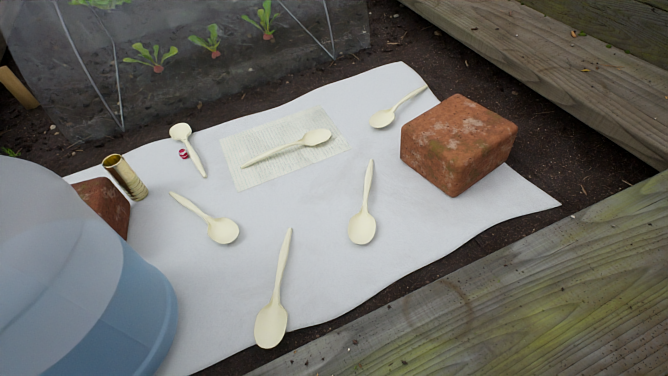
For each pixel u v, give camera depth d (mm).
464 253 410
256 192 499
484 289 308
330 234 441
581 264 314
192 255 442
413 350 283
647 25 1403
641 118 420
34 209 230
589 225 338
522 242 334
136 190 496
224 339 371
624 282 301
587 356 268
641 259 312
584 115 457
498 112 557
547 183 461
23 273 216
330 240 435
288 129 580
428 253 411
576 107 463
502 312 295
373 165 509
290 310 380
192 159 541
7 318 214
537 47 537
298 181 504
